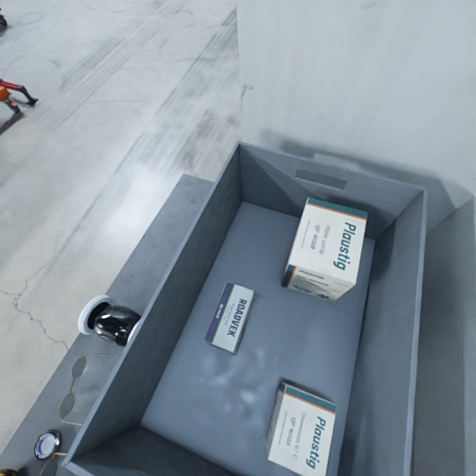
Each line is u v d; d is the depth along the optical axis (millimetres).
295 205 666
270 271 640
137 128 2088
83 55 2618
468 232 523
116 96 2290
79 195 1786
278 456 395
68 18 2995
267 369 540
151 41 2708
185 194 765
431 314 552
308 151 611
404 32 366
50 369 1284
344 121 513
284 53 449
